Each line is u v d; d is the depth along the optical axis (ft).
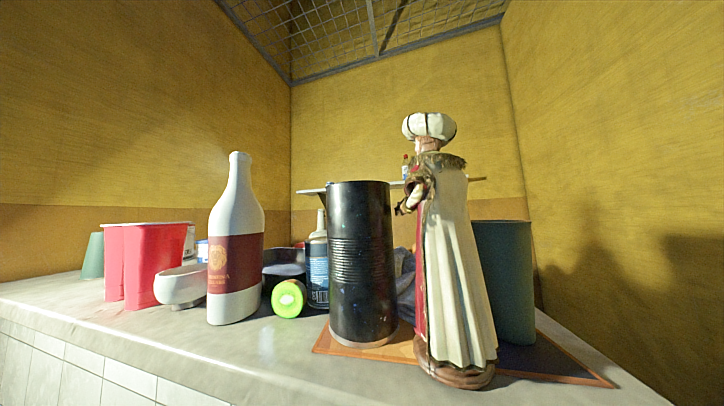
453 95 4.697
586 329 2.863
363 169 5.270
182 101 3.098
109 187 2.251
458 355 0.461
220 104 3.774
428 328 0.515
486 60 4.535
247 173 0.986
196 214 3.183
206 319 0.859
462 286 0.499
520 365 0.524
